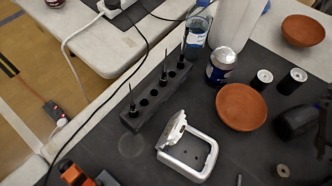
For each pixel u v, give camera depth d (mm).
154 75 670
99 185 454
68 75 1519
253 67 698
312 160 559
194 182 522
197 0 544
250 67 697
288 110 561
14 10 1821
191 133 573
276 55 725
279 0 872
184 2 852
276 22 809
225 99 616
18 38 1673
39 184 512
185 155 550
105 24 779
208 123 597
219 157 553
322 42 765
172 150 555
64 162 413
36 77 1504
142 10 816
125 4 795
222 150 562
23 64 1555
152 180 521
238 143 572
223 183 523
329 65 715
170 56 710
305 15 754
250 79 674
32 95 1435
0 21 1753
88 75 1524
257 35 773
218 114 565
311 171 546
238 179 522
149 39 750
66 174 392
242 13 569
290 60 721
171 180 523
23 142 1282
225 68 570
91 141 563
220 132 586
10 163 1226
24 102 1408
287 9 846
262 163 549
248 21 598
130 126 542
